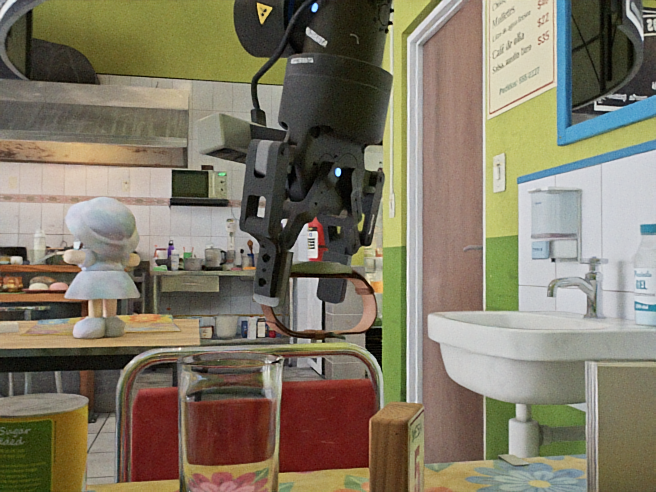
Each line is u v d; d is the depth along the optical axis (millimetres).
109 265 1785
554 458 686
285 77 437
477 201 2405
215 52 6556
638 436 524
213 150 452
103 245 1751
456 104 2611
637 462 523
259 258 419
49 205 6178
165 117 5920
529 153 1868
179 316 6376
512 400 1237
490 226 2109
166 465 862
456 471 640
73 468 459
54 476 446
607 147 1513
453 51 2648
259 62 6647
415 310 2970
